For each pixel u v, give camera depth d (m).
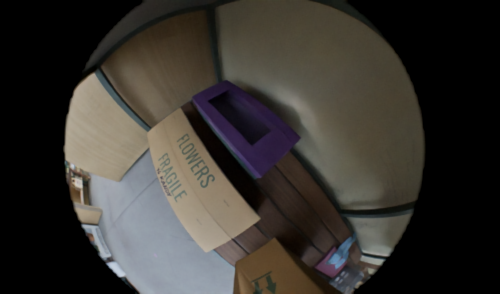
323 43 0.123
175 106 0.626
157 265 0.253
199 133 0.511
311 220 0.350
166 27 0.146
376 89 0.077
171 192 0.298
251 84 0.513
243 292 0.082
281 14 0.112
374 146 0.154
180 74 0.465
